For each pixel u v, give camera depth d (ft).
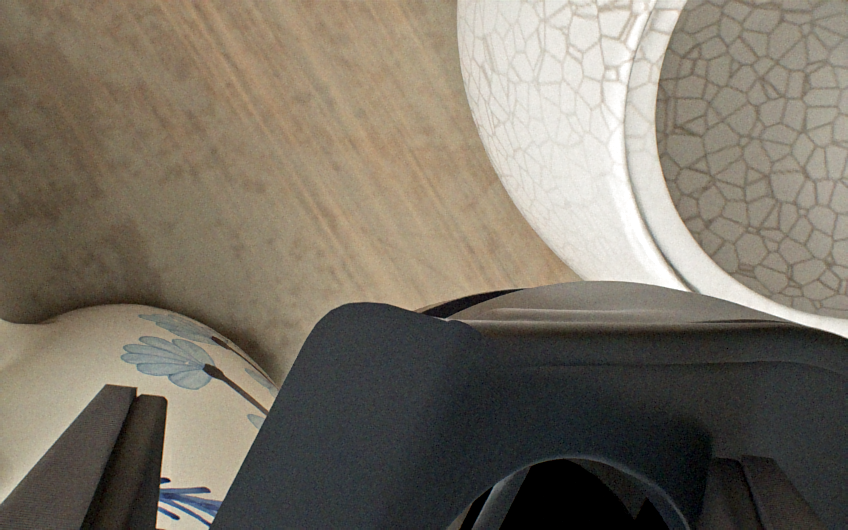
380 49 1.556
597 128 1.302
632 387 0.488
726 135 1.570
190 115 1.566
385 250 1.617
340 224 1.606
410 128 1.581
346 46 1.554
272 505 0.429
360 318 0.429
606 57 1.285
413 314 0.430
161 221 1.596
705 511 0.517
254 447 0.428
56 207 1.586
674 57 1.546
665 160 1.564
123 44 1.542
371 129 1.579
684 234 1.335
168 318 1.557
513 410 0.455
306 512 0.430
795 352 0.527
